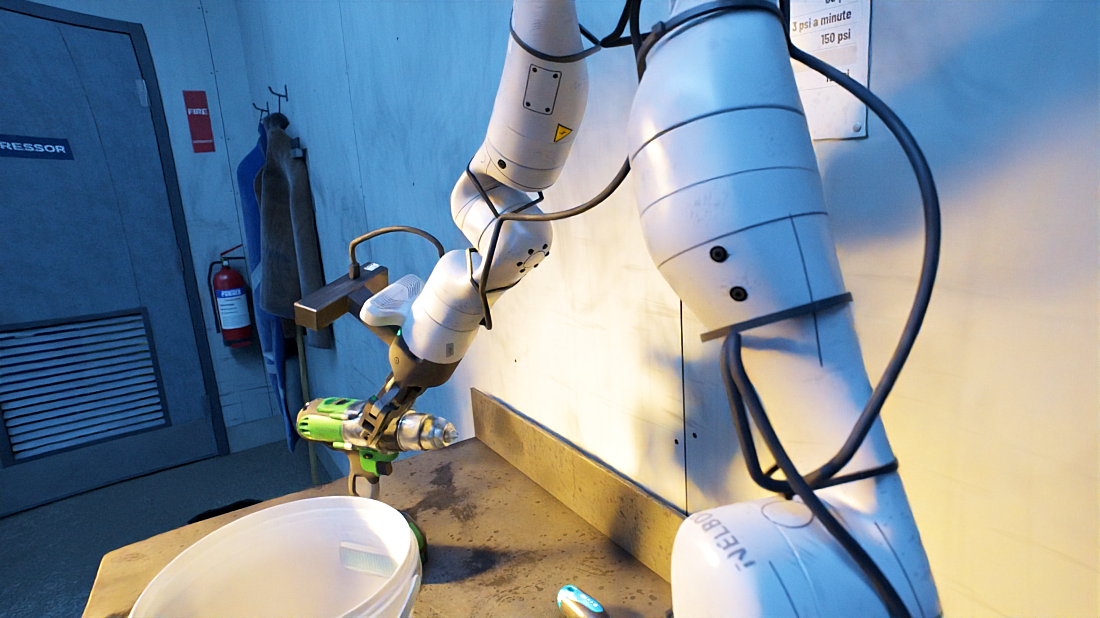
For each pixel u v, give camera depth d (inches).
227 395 127.37
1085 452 15.51
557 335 36.11
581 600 26.00
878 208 18.65
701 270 11.27
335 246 80.09
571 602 26.13
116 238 113.16
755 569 9.69
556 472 36.43
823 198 11.47
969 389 17.26
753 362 11.76
